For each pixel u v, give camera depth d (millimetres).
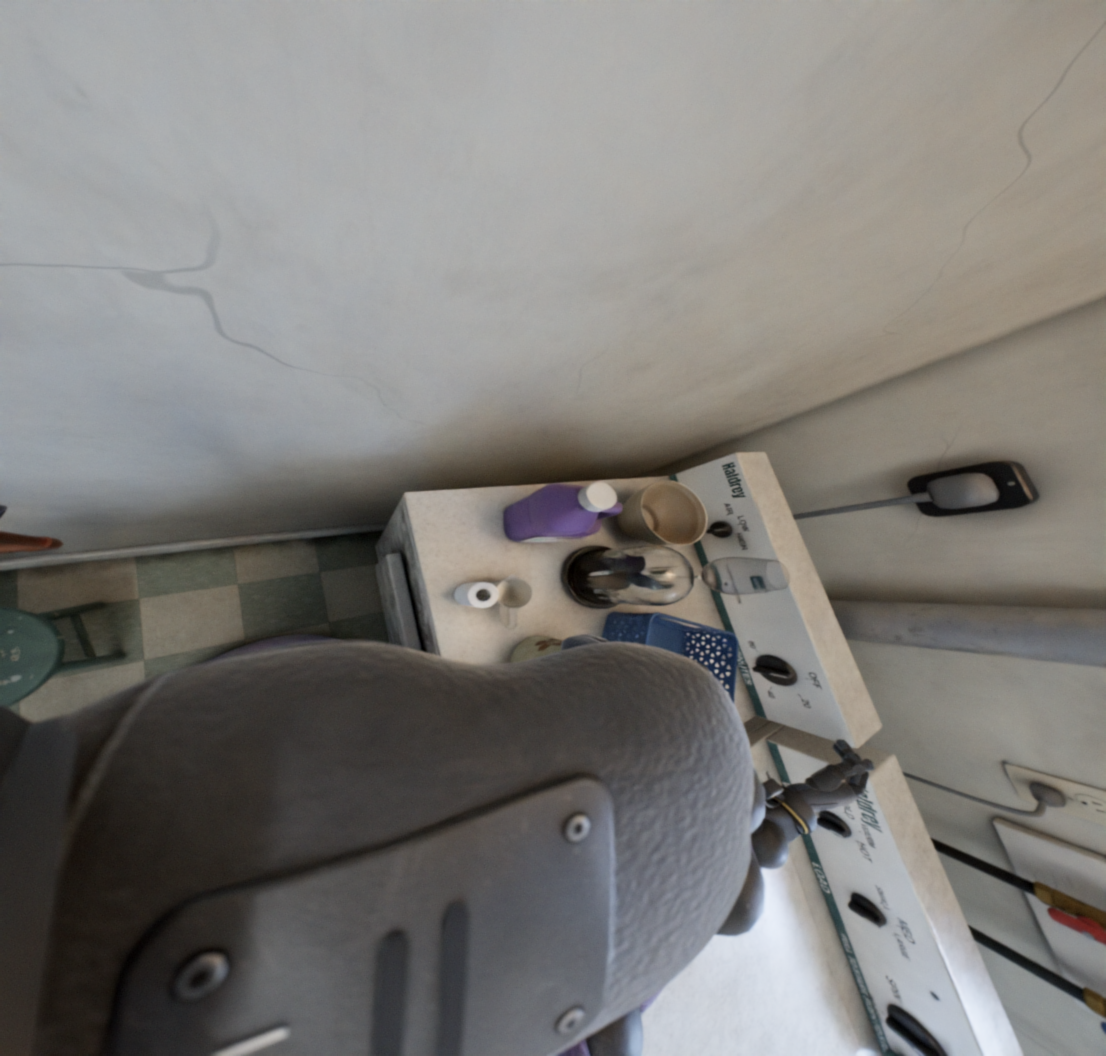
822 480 757
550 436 643
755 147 201
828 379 588
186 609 1084
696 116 181
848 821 612
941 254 320
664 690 53
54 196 169
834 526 752
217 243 204
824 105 185
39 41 125
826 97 182
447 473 776
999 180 250
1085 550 500
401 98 155
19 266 199
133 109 145
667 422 675
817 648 613
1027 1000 621
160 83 139
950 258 327
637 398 534
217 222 193
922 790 698
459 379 396
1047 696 549
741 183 221
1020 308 450
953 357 575
